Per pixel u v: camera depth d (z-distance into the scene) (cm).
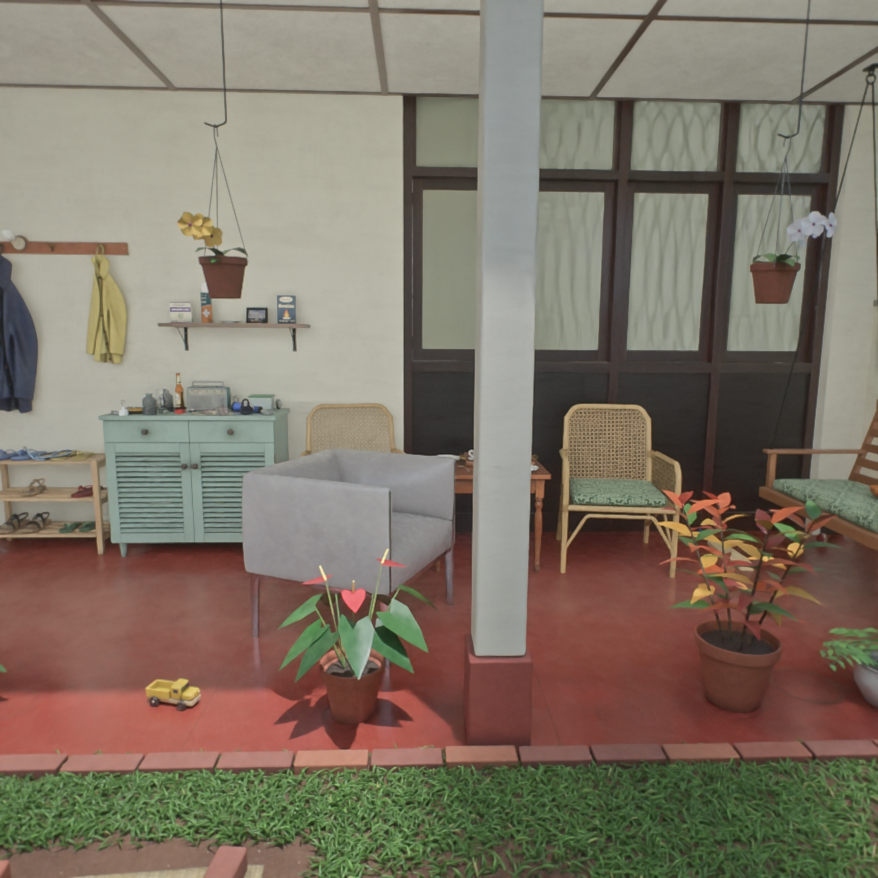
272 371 402.7
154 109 377.3
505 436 191.0
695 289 420.2
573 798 180.5
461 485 350.2
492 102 176.9
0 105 373.9
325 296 397.1
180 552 388.0
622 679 246.8
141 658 260.3
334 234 391.8
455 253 410.9
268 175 385.2
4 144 377.1
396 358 404.4
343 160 385.6
